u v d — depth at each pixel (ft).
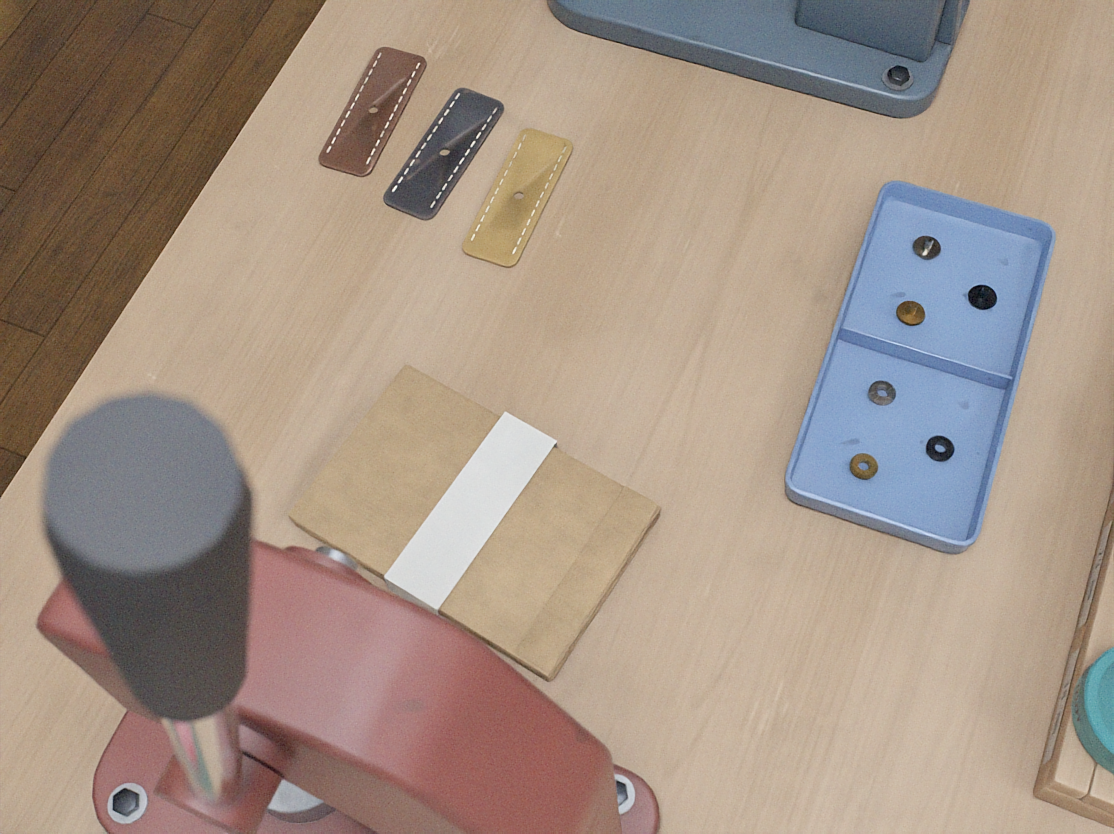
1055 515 2.138
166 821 1.897
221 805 1.213
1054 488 2.158
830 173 2.448
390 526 2.099
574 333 2.309
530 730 1.324
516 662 2.047
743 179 2.446
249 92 6.370
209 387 2.278
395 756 1.206
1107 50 2.563
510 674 1.298
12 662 2.068
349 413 2.249
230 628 0.572
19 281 5.918
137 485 0.462
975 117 2.498
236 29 6.549
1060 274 2.340
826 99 2.521
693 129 2.500
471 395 2.259
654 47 2.566
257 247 2.404
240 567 0.505
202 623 0.525
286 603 1.253
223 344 2.315
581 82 2.557
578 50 2.593
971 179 2.435
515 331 2.313
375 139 2.497
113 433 0.467
